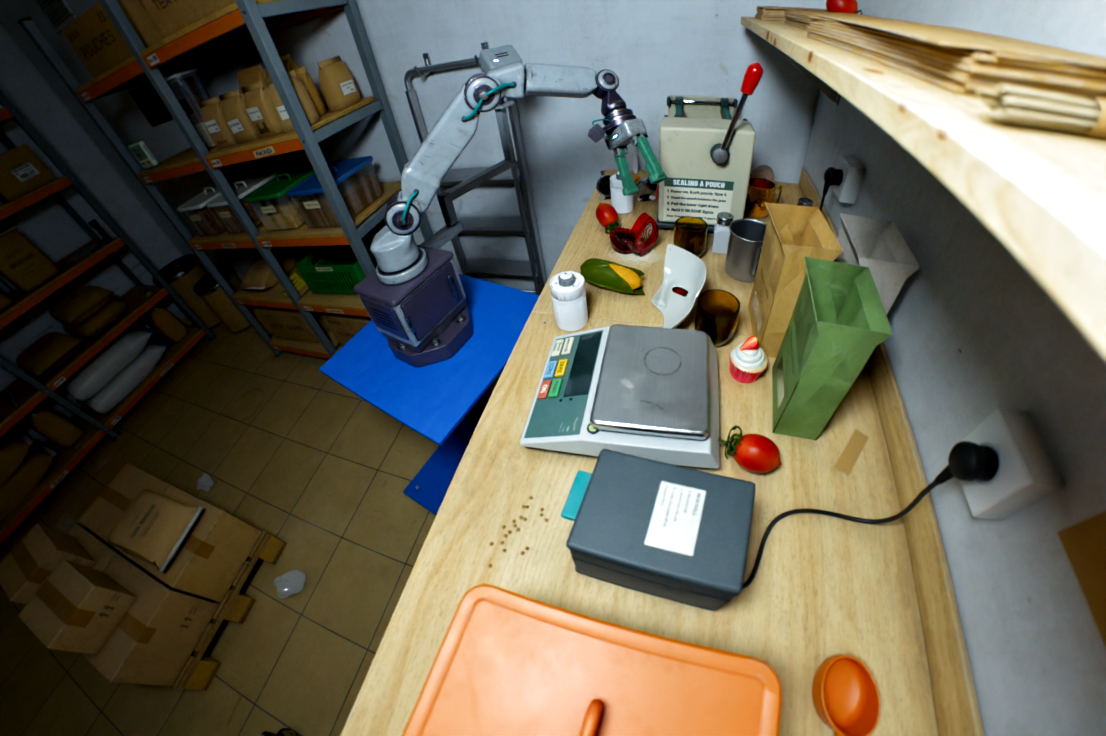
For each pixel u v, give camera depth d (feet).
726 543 1.200
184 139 5.512
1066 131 0.431
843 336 1.380
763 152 3.862
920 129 0.492
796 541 1.550
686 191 3.019
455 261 6.273
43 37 3.039
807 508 1.642
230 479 5.395
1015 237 0.319
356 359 3.314
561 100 4.028
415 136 4.740
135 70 3.118
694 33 3.195
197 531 3.577
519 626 1.060
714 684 0.897
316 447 5.717
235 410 6.444
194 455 5.783
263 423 6.158
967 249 1.322
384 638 1.434
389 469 5.360
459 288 3.192
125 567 3.288
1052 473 0.835
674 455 1.745
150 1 2.668
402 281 2.751
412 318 2.834
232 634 3.808
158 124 5.351
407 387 3.025
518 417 2.183
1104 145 0.395
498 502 1.850
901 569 1.380
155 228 7.563
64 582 2.722
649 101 3.810
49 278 5.059
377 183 4.828
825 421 1.747
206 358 7.680
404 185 2.383
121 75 3.191
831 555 1.480
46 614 2.508
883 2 1.919
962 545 1.156
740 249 2.621
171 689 3.353
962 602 1.087
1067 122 0.404
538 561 1.638
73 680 3.345
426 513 4.866
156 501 3.516
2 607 3.940
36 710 3.087
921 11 1.544
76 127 5.678
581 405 1.947
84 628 2.592
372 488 5.164
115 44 3.079
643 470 1.423
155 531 3.279
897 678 1.123
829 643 1.253
